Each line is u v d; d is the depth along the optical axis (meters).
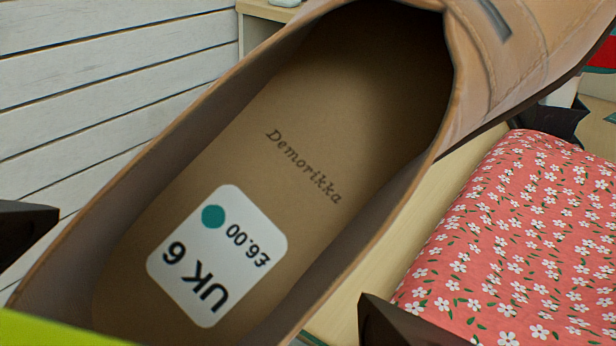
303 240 0.145
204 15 1.133
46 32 0.815
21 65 0.798
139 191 0.129
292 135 0.152
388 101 0.158
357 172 0.151
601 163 0.480
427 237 0.383
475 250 0.323
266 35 1.342
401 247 0.370
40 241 0.964
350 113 0.156
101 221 0.120
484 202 0.378
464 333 0.263
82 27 0.871
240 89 0.132
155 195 0.142
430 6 0.099
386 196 0.130
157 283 0.146
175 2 1.041
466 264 0.305
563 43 0.132
